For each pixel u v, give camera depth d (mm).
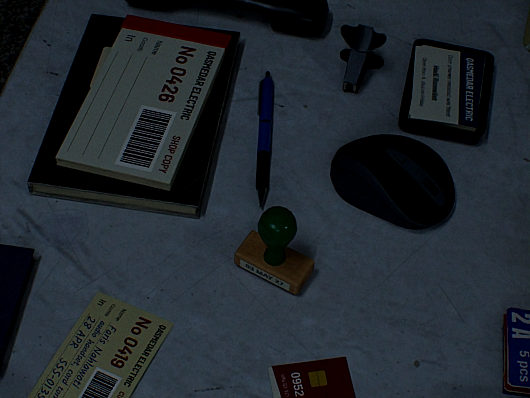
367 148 746
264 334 688
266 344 683
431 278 722
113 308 695
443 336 692
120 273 715
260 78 839
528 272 728
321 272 722
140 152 752
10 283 689
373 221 751
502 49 873
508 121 820
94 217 744
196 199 738
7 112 806
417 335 692
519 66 861
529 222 756
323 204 760
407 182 732
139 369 665
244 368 671
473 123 796
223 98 801
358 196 747
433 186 738
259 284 713
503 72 855
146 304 700
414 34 880
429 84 819
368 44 817
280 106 820
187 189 743
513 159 794
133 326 687
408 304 707
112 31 845
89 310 693
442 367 677
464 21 894
